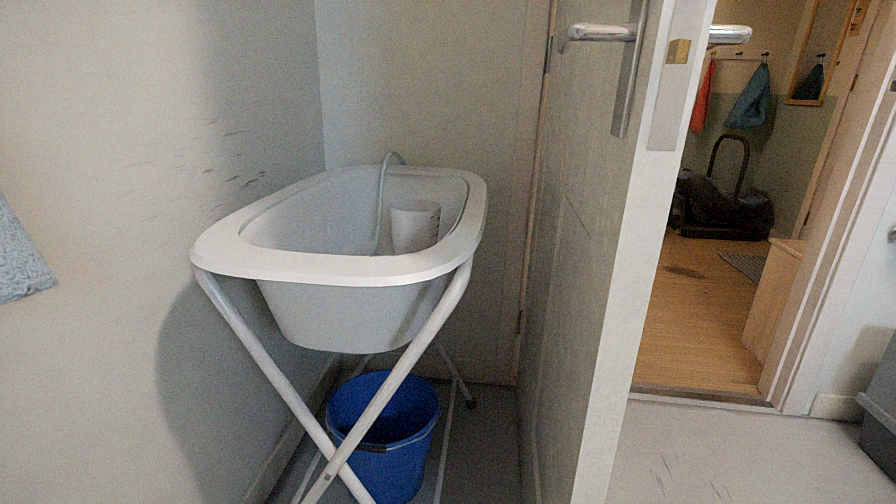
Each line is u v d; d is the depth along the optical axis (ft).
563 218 2.590
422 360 4.961
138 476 2.213
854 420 4.591
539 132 3.985
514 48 3.766
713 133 10.771
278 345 3.613
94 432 1.941
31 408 1.662
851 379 4.482
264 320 3.353
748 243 10.005
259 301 3.258
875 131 3.746
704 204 9.965
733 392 4.960
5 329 1.552
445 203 3.773
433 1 3.712
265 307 3.354
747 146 9.331
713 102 10.531
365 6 3.787
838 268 4.064
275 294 2.025
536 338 3.475
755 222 10.761
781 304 5.214
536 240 3.923
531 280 4.075
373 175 3.859
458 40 3.795
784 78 10.152
